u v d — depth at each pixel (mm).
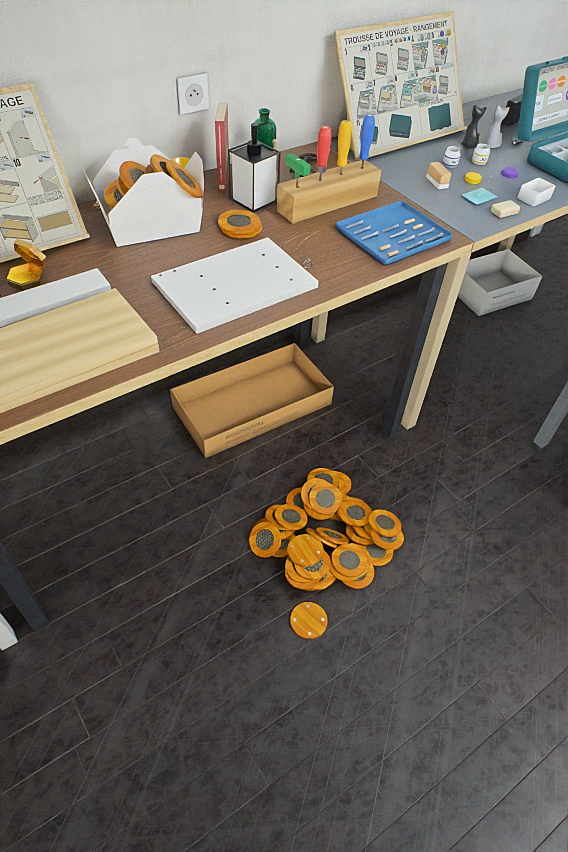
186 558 1682
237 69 1507
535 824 1298
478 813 1306
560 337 2410
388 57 1656
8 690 1430
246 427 1925
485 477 1921
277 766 1349
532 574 1698
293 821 1281
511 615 1614
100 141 1428
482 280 2639
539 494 1886
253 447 1959
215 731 1391
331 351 2290
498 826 1292
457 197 1581
